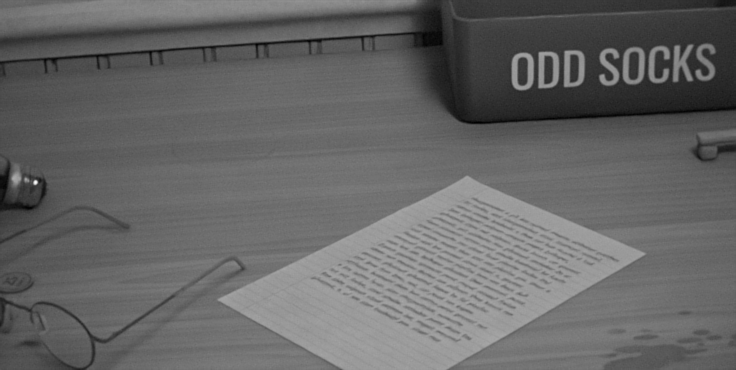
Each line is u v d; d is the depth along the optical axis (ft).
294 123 4.098
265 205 3.744
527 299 3.363
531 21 3.935
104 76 4.381
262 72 4.366
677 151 3.903
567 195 3.737
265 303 3.384
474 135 4.009
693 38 3.977
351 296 3.396
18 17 4.387
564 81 4.008
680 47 3.986
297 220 3.680
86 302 3.411
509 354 3.199
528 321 3.293
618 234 3.579
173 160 3.949
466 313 3.326
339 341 3.255
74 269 3.528
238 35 4.496
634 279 3.418
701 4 4.383
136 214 3.727
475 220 3.649
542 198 3.728
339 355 3.213
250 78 4.336
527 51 3.970
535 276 3.439
